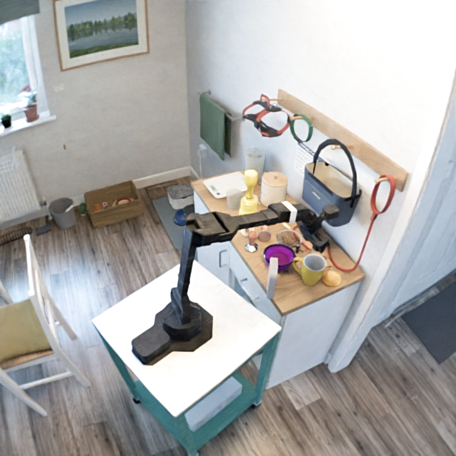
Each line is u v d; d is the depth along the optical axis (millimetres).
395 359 1904
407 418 1594
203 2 2009
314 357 1798
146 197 3106
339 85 1222
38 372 1799
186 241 945
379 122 1104
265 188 1655
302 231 1169
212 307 1250
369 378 1823
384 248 1269
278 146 1787
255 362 1848
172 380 1029
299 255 1475
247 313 1231
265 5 1439
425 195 1028
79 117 2544
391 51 929
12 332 1450
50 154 2617
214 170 2763
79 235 2725
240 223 969
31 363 1444
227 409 1513
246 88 1897
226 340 1147
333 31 1129
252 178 1474
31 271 1316
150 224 2833
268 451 1526
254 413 1698
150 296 1280
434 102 842
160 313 1214
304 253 1484
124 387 1790
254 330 1177
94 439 1529
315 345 1675
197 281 1340
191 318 1117
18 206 2611
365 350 1971
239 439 1582
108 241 2679
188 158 3262
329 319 1532
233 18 1749
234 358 1095
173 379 1032
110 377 1831
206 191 1809
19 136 2384
